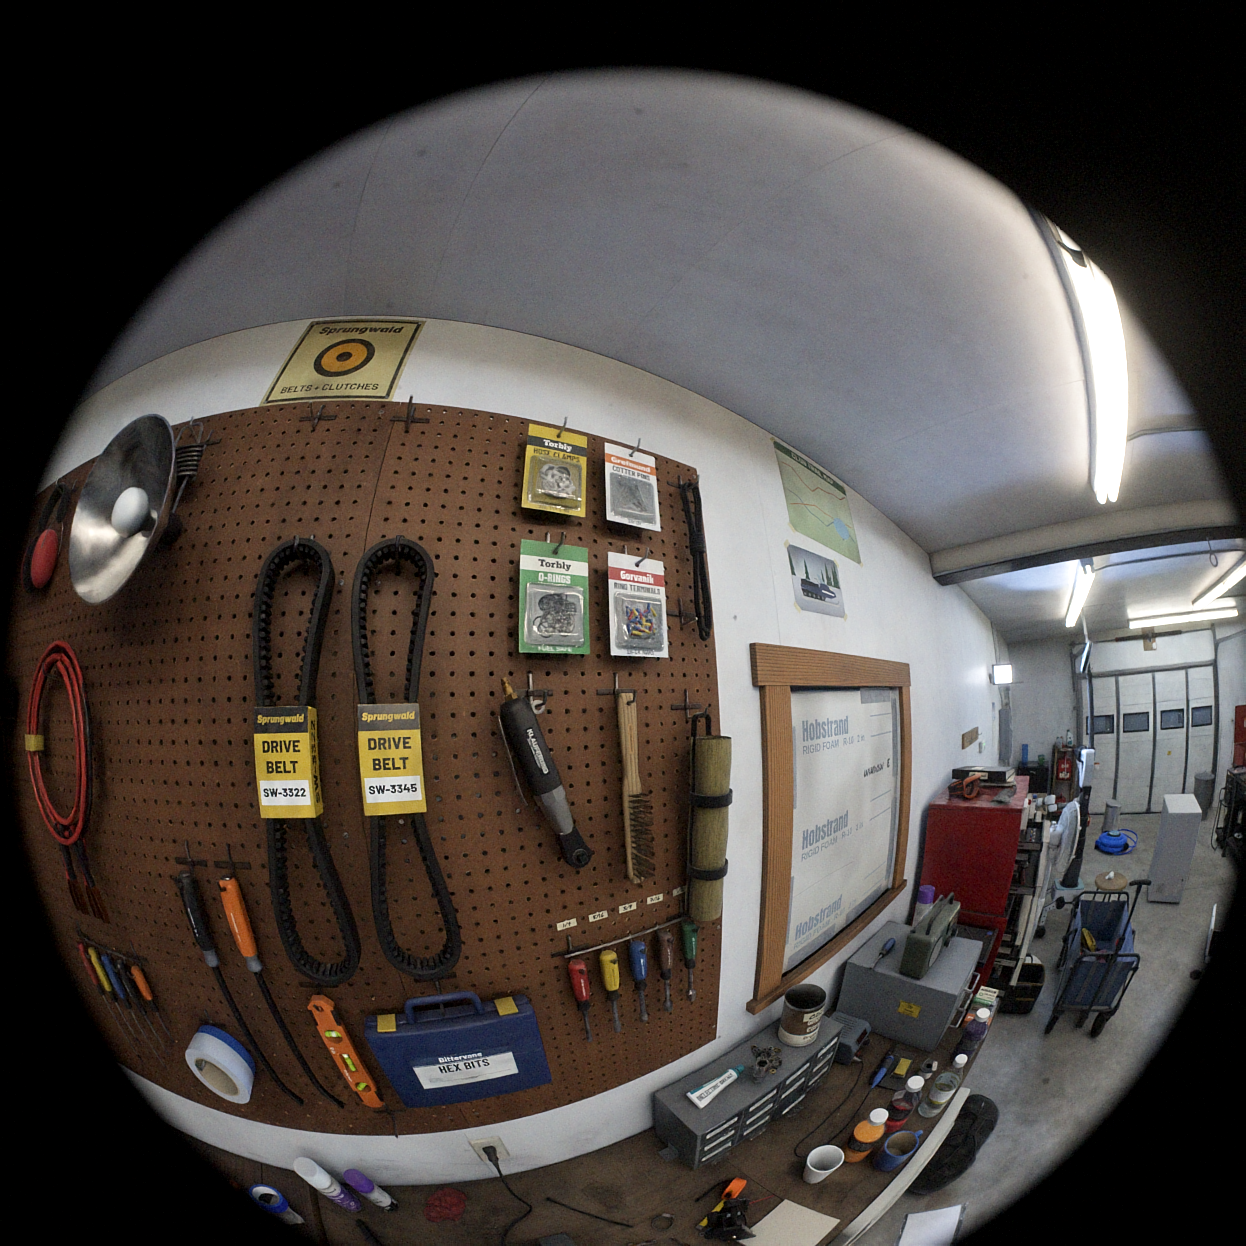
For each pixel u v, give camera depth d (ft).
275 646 1.077
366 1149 0.769
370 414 1.238
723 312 1.612
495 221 0.795
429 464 1.413
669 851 1.954
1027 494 2.737
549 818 1.502
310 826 0.962
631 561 1.805
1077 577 4.375
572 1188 1.120
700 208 0.803
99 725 0.469
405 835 1.317
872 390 2.101
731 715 2.343
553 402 1.833
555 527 1.731
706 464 2.417
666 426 2.259
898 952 2.764
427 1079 0.976
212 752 0.892
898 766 3.798
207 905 0.759
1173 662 4.559
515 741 1.446
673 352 2.021
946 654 5.266
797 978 2.541
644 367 2.178
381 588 1.320
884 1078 1.754
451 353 1.497
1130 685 7.244
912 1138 0.876
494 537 1.577
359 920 1.160
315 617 1.040
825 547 3.146
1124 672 7.507
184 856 0.735
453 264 1.029
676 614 2.057
